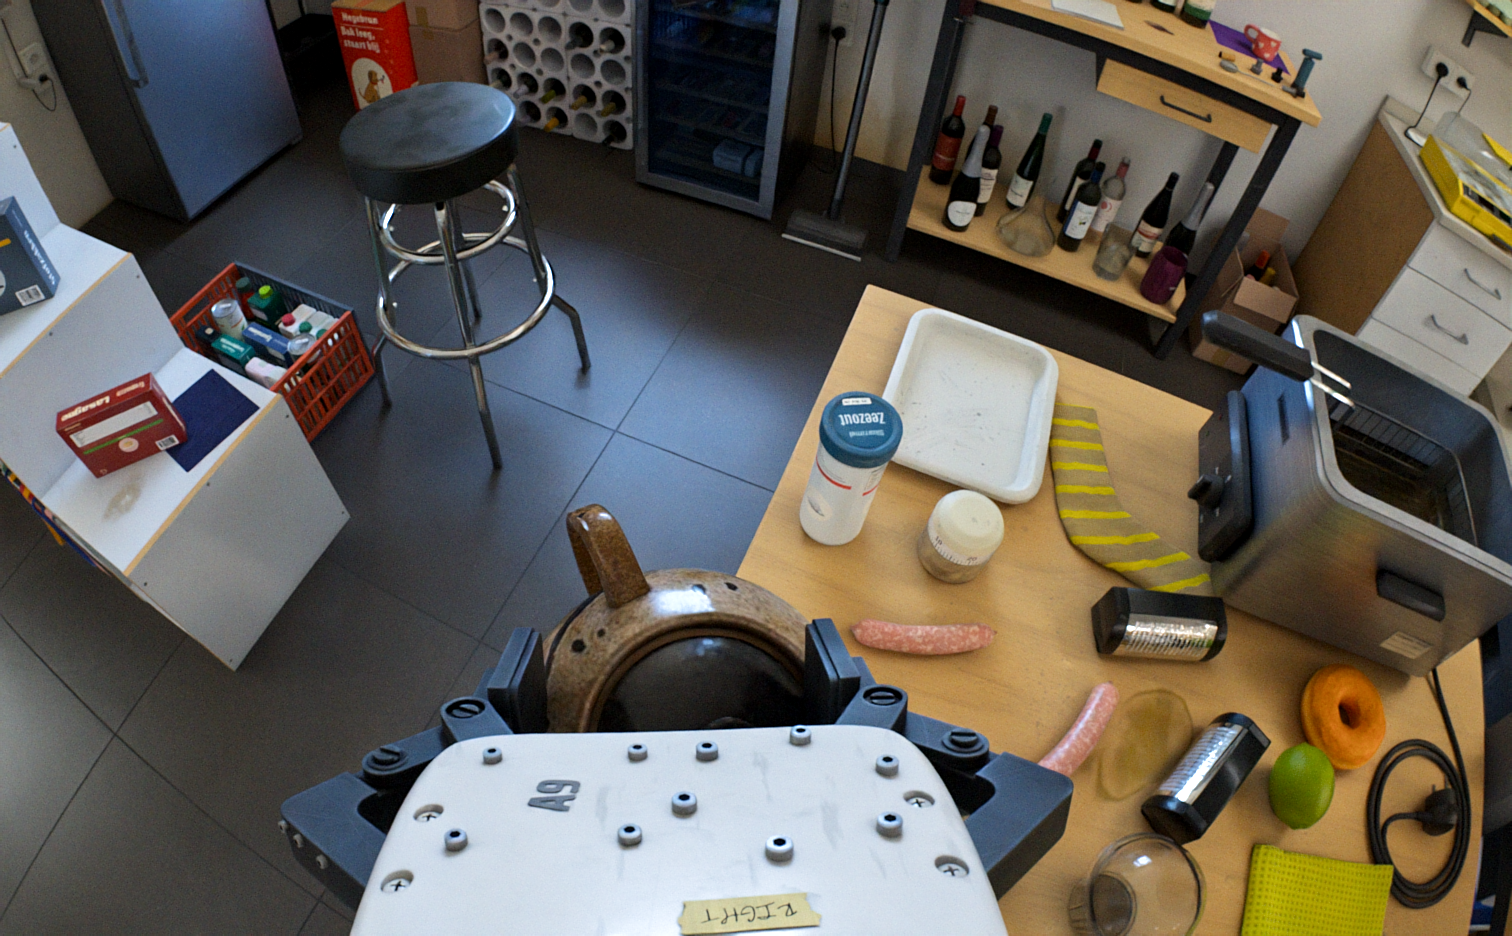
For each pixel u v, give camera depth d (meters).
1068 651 0.586
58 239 1.265
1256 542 0.544
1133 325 2.171
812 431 0.726
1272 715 0.538
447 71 2.556
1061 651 0.586
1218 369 2.069
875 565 0.638
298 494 1.476
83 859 1.122
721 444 1.841
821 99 2.443
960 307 2.179
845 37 2.233
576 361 1.997
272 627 1.494
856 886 0.094
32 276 1.101
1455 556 0.424
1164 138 1.992
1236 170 1.936
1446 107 1.410
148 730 1.319
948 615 0.608
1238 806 0.491
